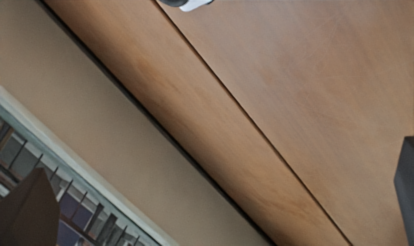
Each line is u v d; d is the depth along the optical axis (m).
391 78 0.182
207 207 0.410
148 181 0.373
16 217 0.068
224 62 0.245
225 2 0.205
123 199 0.361
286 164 0.303
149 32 0.265
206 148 0.360
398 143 0.213
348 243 0.350
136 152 0.365
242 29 0.213
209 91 0.281
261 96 0.251
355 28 0.172
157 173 0.377
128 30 0.278
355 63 0.187
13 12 0.304
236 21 0.211
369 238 0.319
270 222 0.415
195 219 0.402
